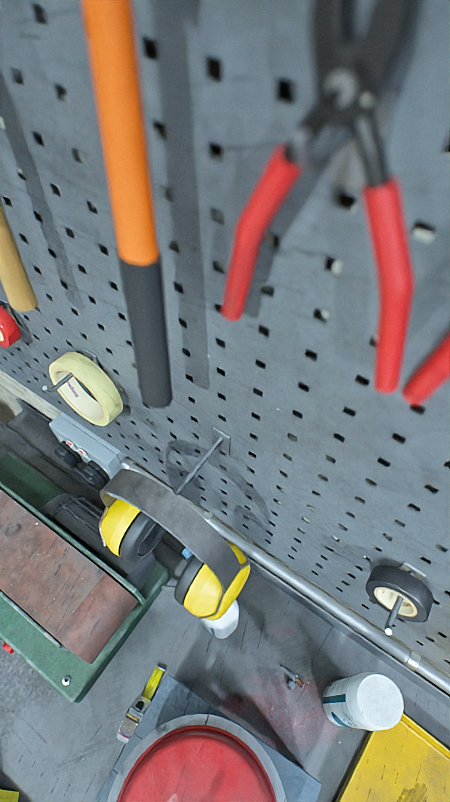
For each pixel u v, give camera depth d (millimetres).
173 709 632
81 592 653
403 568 459
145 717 626
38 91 288
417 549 420
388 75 156
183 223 296
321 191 224
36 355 677
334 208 226
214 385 425
